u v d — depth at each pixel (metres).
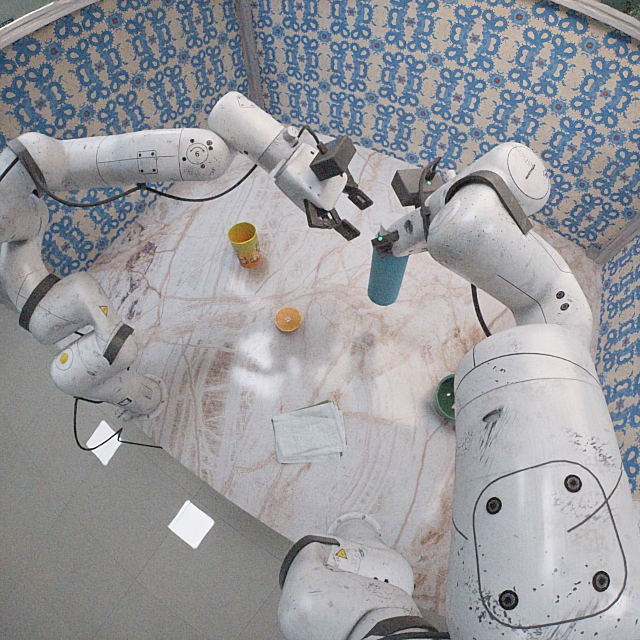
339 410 0.712
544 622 0.060
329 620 0.222
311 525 0.608
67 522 1.288
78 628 1.012
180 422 0.711
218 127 0.403
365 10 0.704
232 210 1.019
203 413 0.722
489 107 0.779
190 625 1.093
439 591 0.527
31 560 1.156
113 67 0.637
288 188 0.461
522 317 0.262
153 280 0.899
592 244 0.911
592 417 0.102
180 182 1.104
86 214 0.831
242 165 1.134
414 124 0.975
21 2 1.466
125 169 0.368
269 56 0.996
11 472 1.383
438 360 0.774
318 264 0.910
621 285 0.754
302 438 0.680
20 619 0.973
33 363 1.719
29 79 0.470
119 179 0.394
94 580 1.157
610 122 0.585
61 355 0.457
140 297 0.872
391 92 0.914
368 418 0.714
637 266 0.695
